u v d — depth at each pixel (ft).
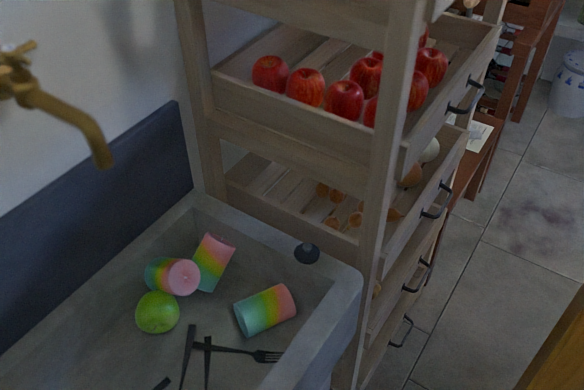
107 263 3.106
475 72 3.402
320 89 3.122
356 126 2.758
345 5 2.301
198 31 2.892
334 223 3.606
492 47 3.578
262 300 3.098
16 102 2.067
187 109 3.274
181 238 3.497
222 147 3.788
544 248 6.557
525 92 8.079
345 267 3.080
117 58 2.636
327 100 3.022
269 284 3.448
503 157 7.845
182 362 3.047
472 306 5.937
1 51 1.926
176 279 3.048
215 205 3.457
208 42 3.195
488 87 9.245
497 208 7.070
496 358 5.472
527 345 5.580
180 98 3.175
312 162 2.930
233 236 3.376
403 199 3.947
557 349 2.679
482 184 7.155
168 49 2.922
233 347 3.116
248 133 3.125
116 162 2.835
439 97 2.954
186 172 3.426
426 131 2.848
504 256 6.464
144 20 2.690
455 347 5.565
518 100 8.221
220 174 3.672
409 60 2.221
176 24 2.900
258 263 3.402
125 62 2.691
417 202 3.633
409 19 2.078
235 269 3.540
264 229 3.300
